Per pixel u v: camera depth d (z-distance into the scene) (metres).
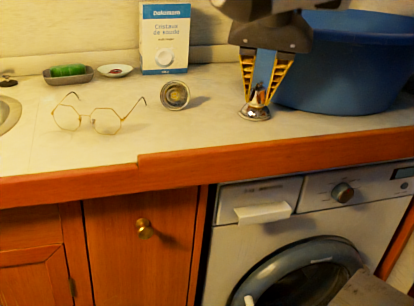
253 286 0.714
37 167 0.488
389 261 0.821
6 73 0.812
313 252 0.693
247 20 0.313
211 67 0.922
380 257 0.812
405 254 0.792
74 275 0.620
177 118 0.629
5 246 0.557
